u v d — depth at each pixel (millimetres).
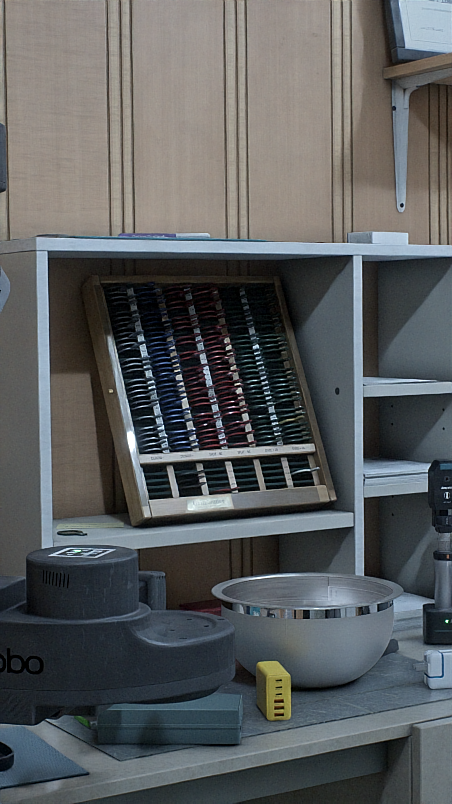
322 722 1857
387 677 2079
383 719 1872
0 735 1810
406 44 2562
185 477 2248
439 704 1940
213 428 2307
